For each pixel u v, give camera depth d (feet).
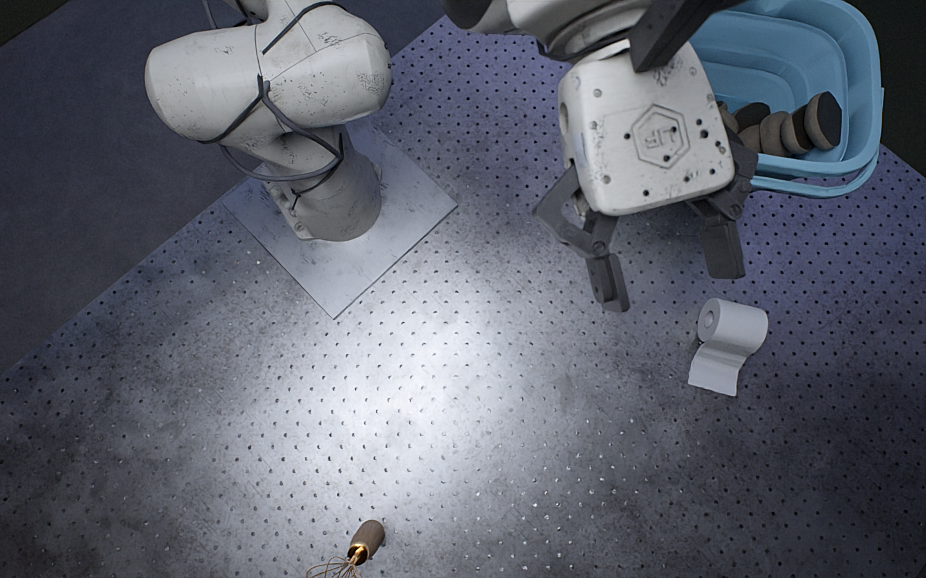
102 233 5.325
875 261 2.915
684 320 2.797
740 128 2.858
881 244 2.942
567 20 0.991
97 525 2.464
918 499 2.608
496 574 2.464
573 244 1.091
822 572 2.511
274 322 2.740
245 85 1.639
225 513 2.491
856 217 2.978
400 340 2.721
